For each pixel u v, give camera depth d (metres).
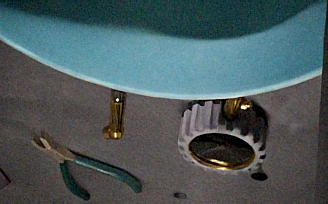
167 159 0.629
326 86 0.095
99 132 0.605
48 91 0.558
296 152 0.580
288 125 0.544
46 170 0.693
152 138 0.599
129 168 0.658
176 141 0.597
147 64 0.297
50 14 0.291
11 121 0.613
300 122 0.538
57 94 0.560
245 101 0.497
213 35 0.297
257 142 0.513
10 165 0.696
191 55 0.296
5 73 0.545
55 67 0.287
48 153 0.637
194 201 0.701
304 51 0.267
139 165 0.649
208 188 0.669
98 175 0.684
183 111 0.544
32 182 0.724
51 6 0.292
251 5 0.293
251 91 0.277
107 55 0.296
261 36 0.285
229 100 0.492
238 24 0.293
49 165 0.681
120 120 0.550
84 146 0.633
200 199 0.694
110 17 0.302
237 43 0.290
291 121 0.539
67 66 0.288
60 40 0.291
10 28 0.278
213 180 0.652
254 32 0.288
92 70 0.292
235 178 0.640
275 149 0.581
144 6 0.306
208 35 0.297
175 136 0.589
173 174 0.654
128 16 0.304
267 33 0.284
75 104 0.569
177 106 0.546
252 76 0.280
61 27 0.292
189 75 0.292
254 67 0.281
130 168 0.658
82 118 0.588
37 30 0.286
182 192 0.687
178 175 0.655
